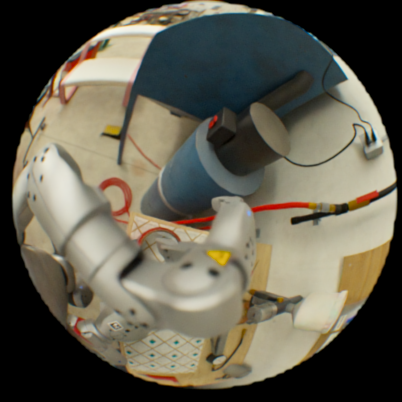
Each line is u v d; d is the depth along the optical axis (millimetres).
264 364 309
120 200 1199
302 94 411
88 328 128
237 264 132
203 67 451
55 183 80
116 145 1266
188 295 81
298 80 370
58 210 77
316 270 402
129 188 1243
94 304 837
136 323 81
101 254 86
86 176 1082
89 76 810
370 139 240
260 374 255
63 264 339
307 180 551
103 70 887
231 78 482
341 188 403
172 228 437
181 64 442
